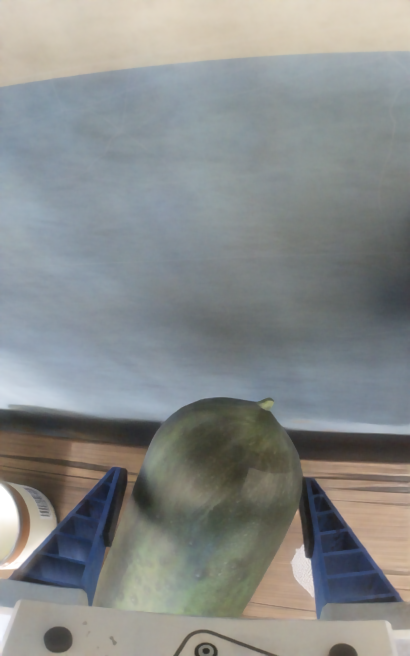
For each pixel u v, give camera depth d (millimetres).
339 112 105
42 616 112
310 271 173
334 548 169
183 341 253
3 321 253
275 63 95
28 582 138
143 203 145
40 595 134
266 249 163
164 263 178
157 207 146
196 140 118
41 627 109
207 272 182
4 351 305
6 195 146
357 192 130
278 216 145
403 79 94
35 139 122
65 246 173
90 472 445
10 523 405
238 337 240
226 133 115
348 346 237
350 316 205
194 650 107
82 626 110
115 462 444
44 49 95
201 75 100
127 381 339
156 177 133
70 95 107
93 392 382
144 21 88
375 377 279
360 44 88
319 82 98
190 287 195
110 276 192
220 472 162
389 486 395
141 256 175
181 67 98
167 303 211
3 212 155
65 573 152
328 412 369
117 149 124
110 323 240
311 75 97
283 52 92
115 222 156
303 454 579
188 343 256
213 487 162
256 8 84
